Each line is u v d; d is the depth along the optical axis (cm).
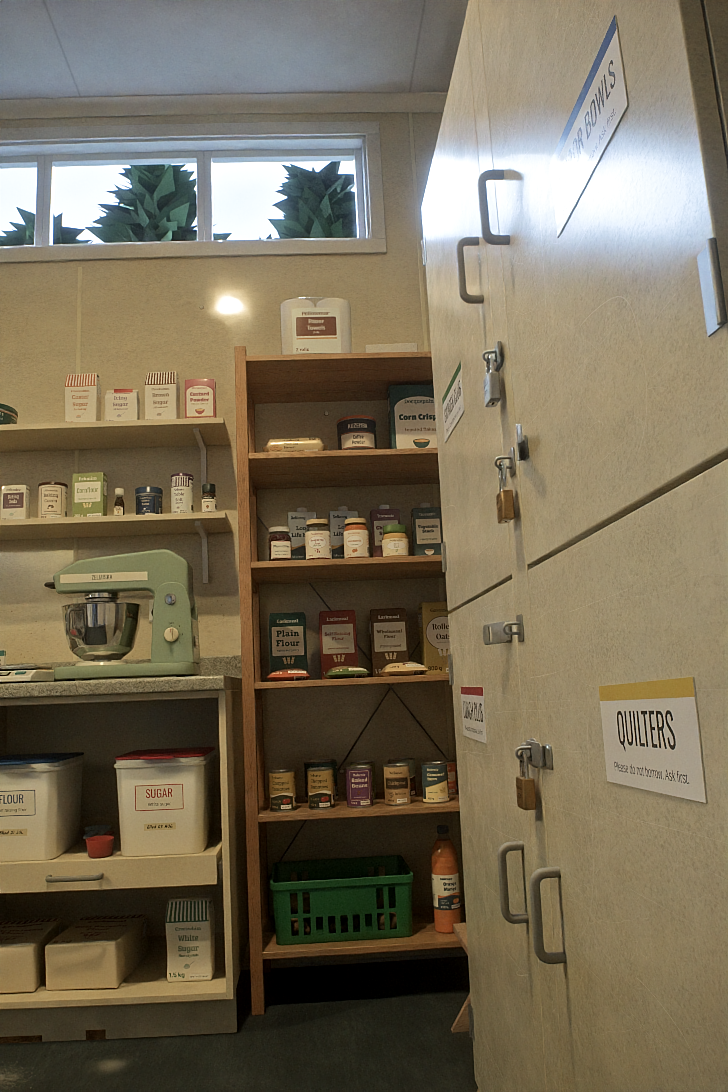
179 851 220.8
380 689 277.6
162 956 238.4
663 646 67.1
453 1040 200.5
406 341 297.8
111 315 293.8
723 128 57.6
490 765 135.0
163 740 269.5
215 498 265.8
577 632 88.9
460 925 210.9
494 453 124.5
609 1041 81.9
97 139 303.8
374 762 257.3
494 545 126.8
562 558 93.2
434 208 168.8
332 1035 206.9
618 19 70.3
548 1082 104.9
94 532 272.9
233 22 271.1
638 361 70.0
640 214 68.1
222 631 278.0
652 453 68.0
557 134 88.5
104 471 284.7
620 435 74.7
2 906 255.7
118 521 257.7
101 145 305.6
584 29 78.6
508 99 107.8
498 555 124.4
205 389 271.1
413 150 309.9
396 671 241.4
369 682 238.4
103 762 267.5
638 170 68.0
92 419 267.6
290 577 265.8
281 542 248.5
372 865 262.7
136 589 235.0
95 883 209.5
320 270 300.5
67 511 281.9
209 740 270.3
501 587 123.2
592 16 76.3
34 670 225.8
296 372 263.0
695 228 58.7
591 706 85.1
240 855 243.3
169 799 222.2
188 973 216.2
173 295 296.1
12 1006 204.4
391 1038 203.5
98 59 283.9
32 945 213.0
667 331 64.1
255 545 278.1
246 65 291.0
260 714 269.3
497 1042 135.6
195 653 236.3
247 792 231.5
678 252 61.6
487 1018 143.4
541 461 100.1
